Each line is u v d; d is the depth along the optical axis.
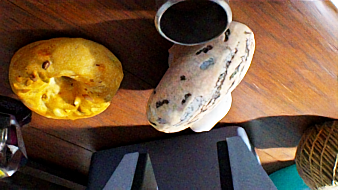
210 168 0.390
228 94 0.310
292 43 0.305
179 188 0.391
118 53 0.319
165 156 0.416
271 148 0.452
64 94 0.332
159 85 0.291
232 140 0.080
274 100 0.371
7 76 0.348
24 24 0.294
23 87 0.316
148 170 0.081
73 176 0.511
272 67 0.330
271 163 0.485
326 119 0.397
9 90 0.366
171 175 0.402
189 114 0.276
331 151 0.371
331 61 0.322
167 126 0.290
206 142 0.405
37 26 0.295
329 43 0.306
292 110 0.384
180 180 0.395
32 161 0.476
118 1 0.273
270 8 0.276
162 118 0.286
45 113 0.344
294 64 0.326
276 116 0.394
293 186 0.474
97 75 0.299
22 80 0.307
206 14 0.271
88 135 0.435
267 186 0.064
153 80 0.348
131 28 0.295
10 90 0.366
